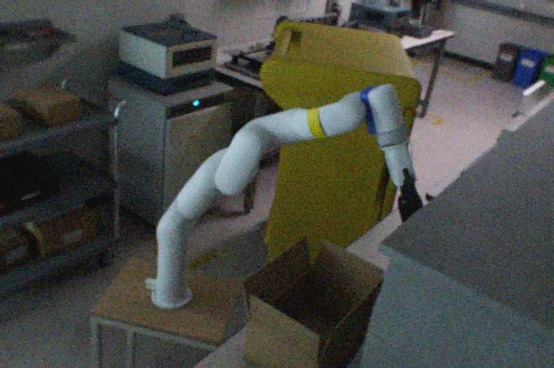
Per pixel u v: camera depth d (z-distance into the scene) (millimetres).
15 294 2718
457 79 7302
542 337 508
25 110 2526
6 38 2589
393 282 593
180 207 1564
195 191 1525
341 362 1368
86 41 2994
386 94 1290
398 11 4614
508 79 7481
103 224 3337
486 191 709
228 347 1394
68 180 2769
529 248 599
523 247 599
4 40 2559
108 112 2675
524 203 693
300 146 2536
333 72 2331
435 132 5462
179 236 1591
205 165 1515
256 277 1318
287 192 2652
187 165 3190
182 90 3104
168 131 2965
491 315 534
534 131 939
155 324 1645
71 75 3000
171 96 2999
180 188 3220
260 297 1334
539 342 512
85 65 3047
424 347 594
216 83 3285
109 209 3488
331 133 1308
